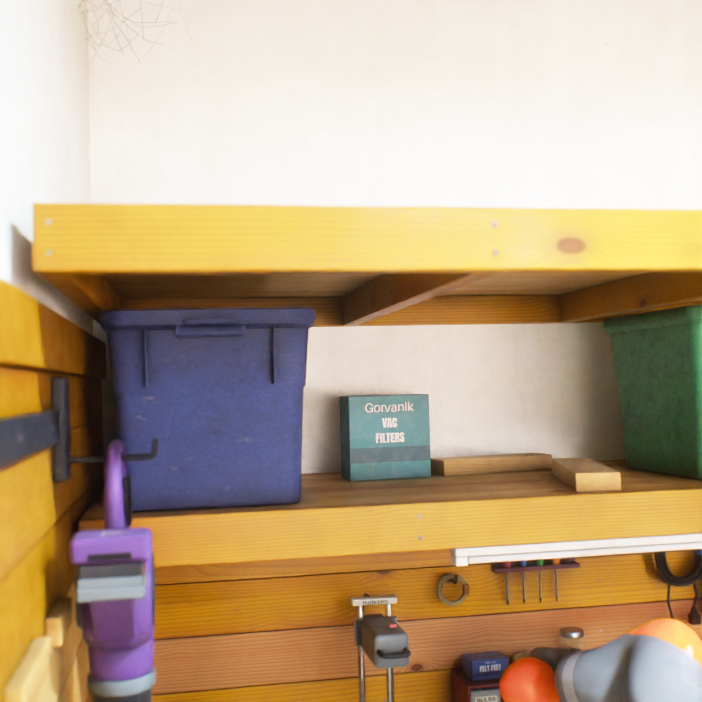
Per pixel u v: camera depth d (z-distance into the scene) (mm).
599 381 2631
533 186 2614
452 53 2583
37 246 1208
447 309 2515
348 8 2532
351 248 1285
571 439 2609
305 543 1739
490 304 2539
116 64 2411
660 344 2150
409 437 2268
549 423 2598
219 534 1710
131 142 2412
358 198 2519
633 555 2612
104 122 2401
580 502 1844
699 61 2725
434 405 2538
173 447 1768
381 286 1984
